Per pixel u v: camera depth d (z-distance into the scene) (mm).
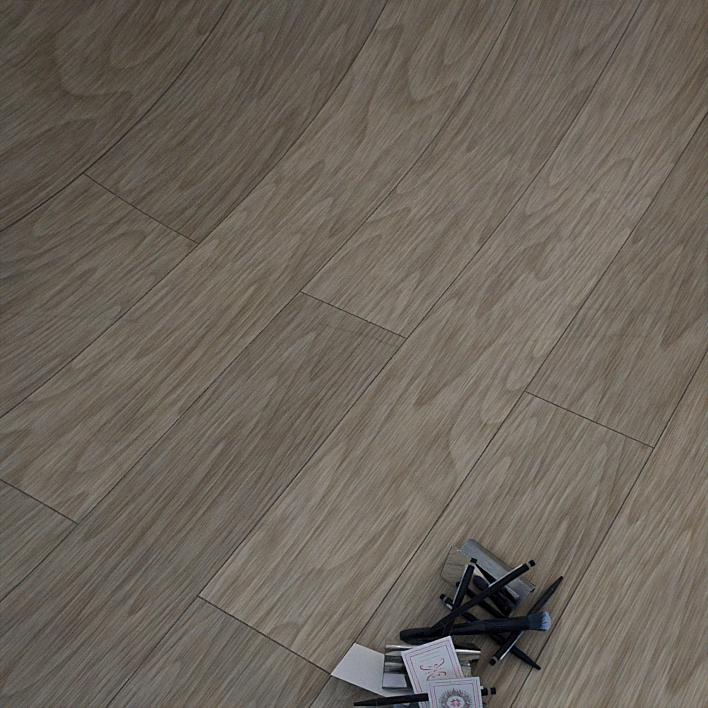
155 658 574
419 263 787
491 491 646
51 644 581
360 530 628
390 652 507
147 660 573
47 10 914
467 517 633
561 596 595
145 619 590
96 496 648
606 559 611
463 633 563
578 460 660
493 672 564
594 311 750
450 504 640
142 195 832
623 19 941
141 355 728
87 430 683
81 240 798
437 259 790
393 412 690
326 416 688
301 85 916
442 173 857
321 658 572
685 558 611
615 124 882
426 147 877
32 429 683
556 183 846
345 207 832
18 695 561
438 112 902
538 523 629
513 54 935
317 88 916
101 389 707
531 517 632
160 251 797
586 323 742
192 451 670
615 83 908
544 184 845
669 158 854
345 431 680
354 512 637
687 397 694
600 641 576
